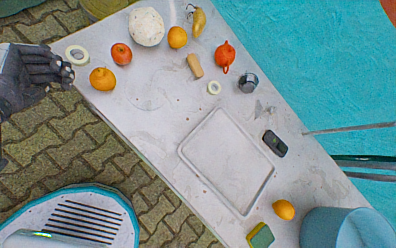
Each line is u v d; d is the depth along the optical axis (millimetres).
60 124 1220
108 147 1299
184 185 651
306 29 929
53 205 943
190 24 757
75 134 1242
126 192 1301
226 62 736
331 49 910
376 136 1036
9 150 1120
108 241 1003
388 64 824
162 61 688
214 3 1164
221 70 782
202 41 767
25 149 1144
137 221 1186
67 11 1340
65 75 459
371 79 889
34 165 1148
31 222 909
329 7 828
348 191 956
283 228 780
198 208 658
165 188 1402
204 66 753
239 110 787
